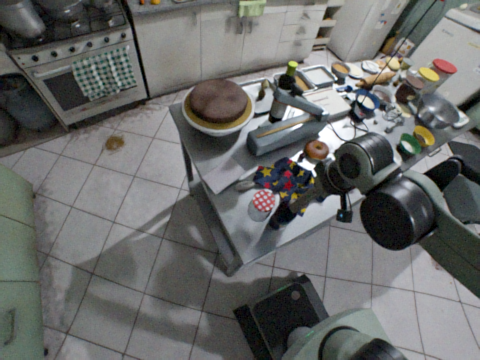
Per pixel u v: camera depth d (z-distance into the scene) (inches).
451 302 56.19
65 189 63.48
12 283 39.89
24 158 67.15
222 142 34.81
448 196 56.19
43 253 53.73
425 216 10.45
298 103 28.57
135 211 62.72
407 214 10.28
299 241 62.66
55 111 64.84
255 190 31.41
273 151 34.82
